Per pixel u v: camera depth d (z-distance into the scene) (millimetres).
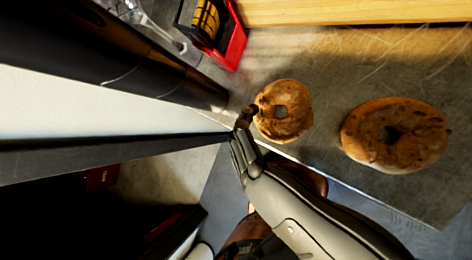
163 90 116
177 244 983
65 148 248
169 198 1536
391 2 125
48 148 230
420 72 143
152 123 397
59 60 64
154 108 383
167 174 1525
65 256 1713
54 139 241
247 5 161
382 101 137
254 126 210
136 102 334
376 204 878
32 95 202
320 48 173
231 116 223
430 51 140
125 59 83
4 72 177
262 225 317
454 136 137
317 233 59
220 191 1291
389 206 159
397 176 154
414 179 149
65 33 61
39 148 222
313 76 178
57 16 58
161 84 111
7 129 196
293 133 165
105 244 1771
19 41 53
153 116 390
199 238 1415
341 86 168
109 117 298
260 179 76
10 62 58
